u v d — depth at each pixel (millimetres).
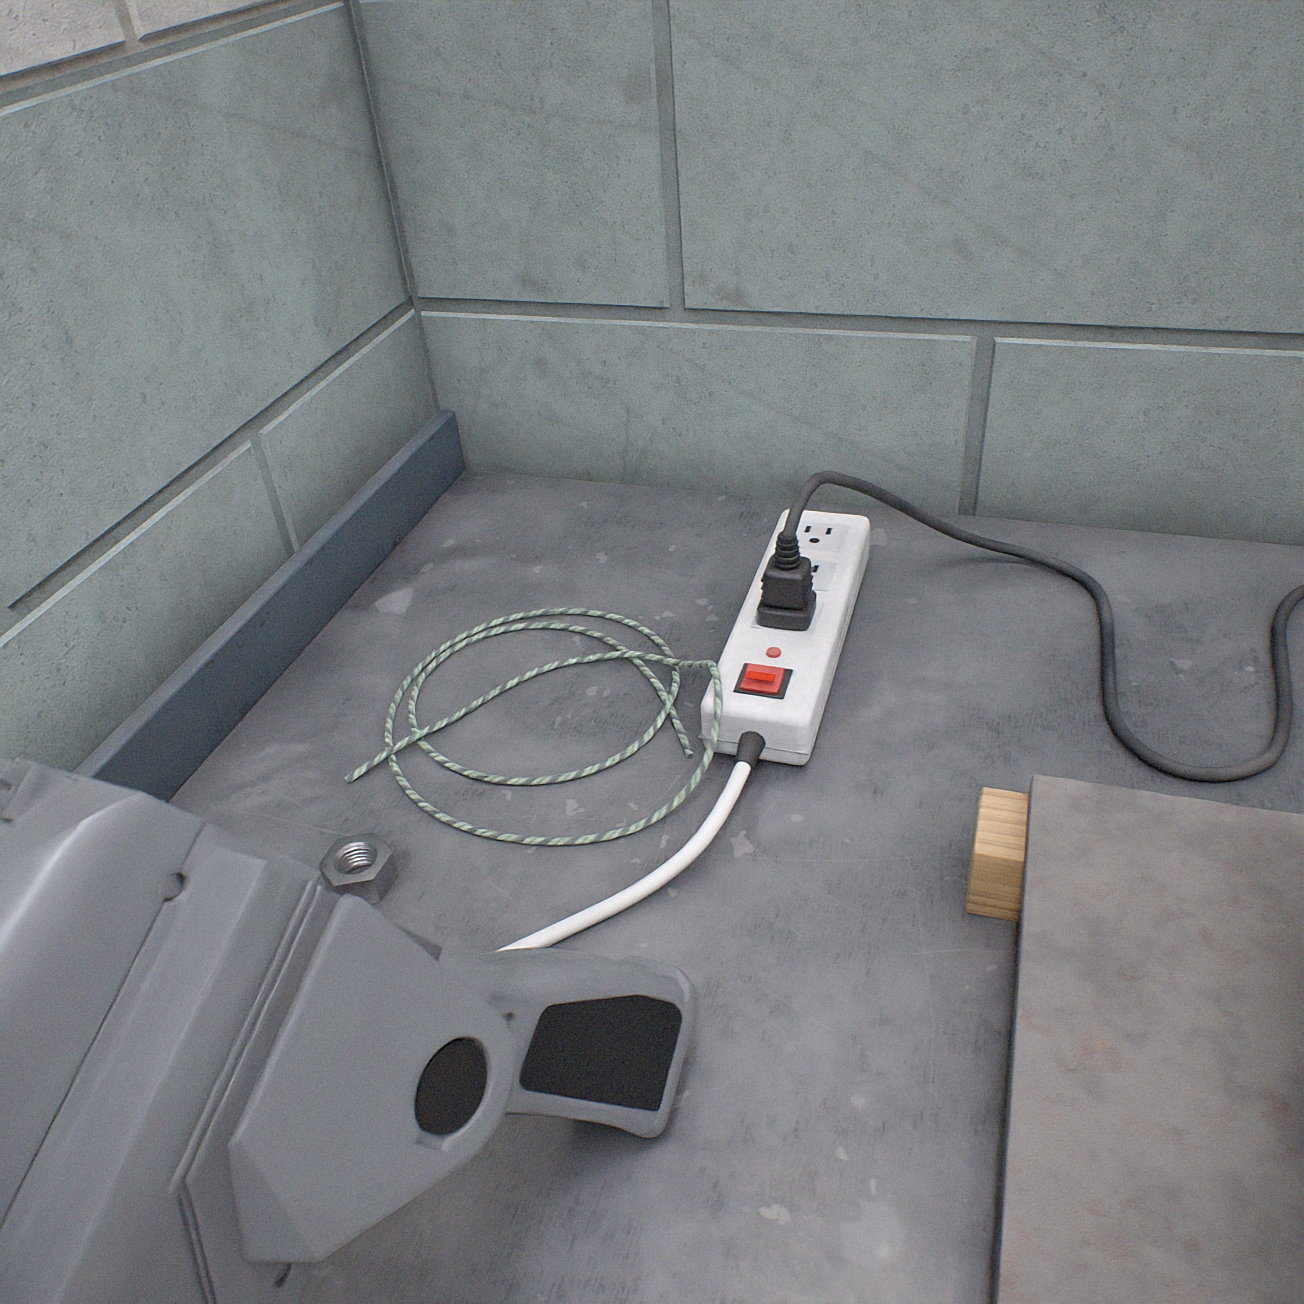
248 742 617
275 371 672
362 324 754
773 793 555
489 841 543
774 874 513
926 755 568
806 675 570
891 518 753
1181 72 583
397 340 799
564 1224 394
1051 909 422
